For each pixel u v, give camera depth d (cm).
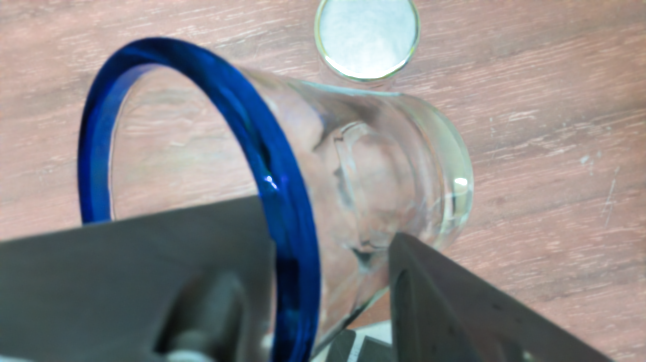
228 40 39.3
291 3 39.4
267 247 7.4
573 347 7.3
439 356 7.1
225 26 39.3
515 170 39.5
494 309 7.8
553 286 39.5
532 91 39.5
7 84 39.2
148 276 5.5
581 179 39.5
